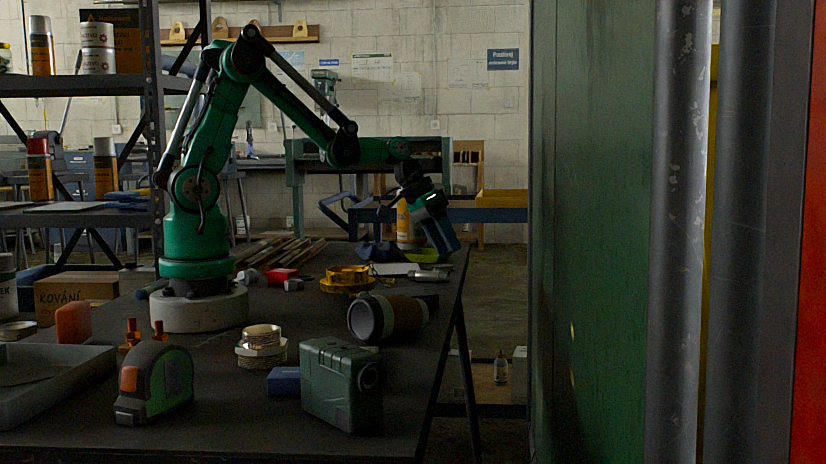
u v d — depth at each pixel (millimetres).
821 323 228
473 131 7272
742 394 306
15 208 2186
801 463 243
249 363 918
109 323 1158
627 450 558
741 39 290
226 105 1143
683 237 395
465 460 2525
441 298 1301
